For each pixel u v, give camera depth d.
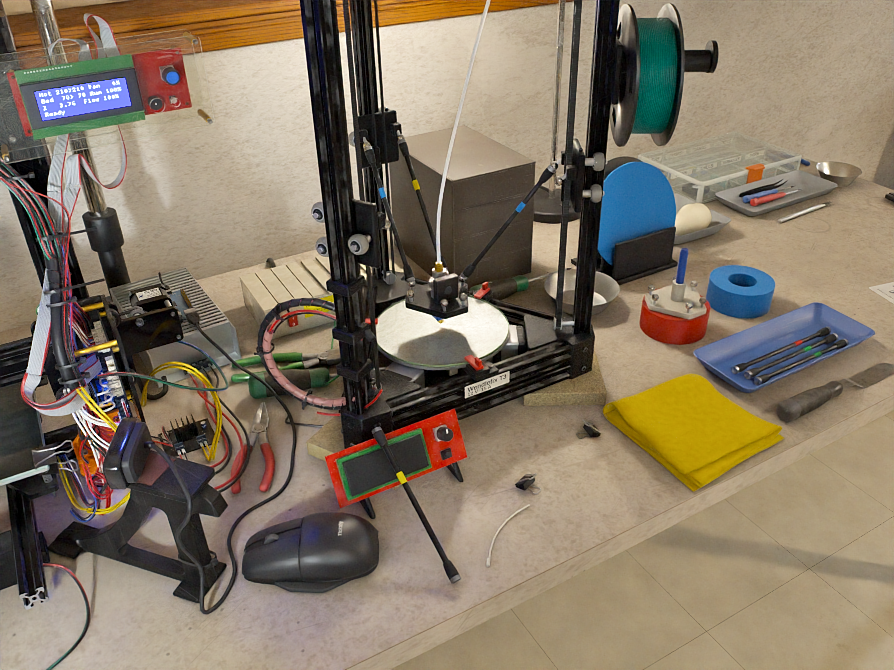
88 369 0.741
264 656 0.661
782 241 1.305
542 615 1.569
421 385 0.903
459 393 0.878
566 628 1.542
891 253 1.260
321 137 0.666
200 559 0.698
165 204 1.346
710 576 1.640
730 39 1.828
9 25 1.081
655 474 0.838
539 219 1.386
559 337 0.942
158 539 0.776
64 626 0.689
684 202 1.396
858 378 0.972
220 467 0.864
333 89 0.650
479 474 0.846
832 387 0.929
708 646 1.497
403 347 0.921
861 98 2.188
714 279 1.122
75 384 0.706
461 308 0.903
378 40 0.891
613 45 0.761
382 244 1.027
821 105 2.113
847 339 1.046
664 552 1.699
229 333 1.039
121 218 1.319
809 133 2.143
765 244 1.297
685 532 1.746
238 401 0.966
